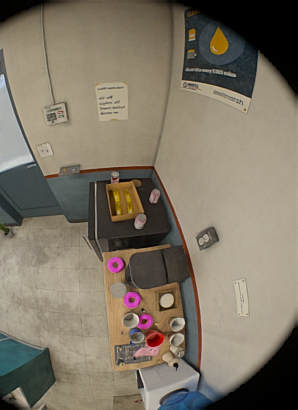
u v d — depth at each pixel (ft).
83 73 1.330
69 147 2.769
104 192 3.290
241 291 0.670
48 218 6.134
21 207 5.409
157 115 2.180
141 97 1.839
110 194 3.226
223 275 1.058
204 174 1.468
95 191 3.391
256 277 0.525
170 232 2.807
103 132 2.542
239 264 0.825
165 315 1.798
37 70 1.020
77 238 5.496
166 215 2.995
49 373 1.407
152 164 3.425
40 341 2.627
